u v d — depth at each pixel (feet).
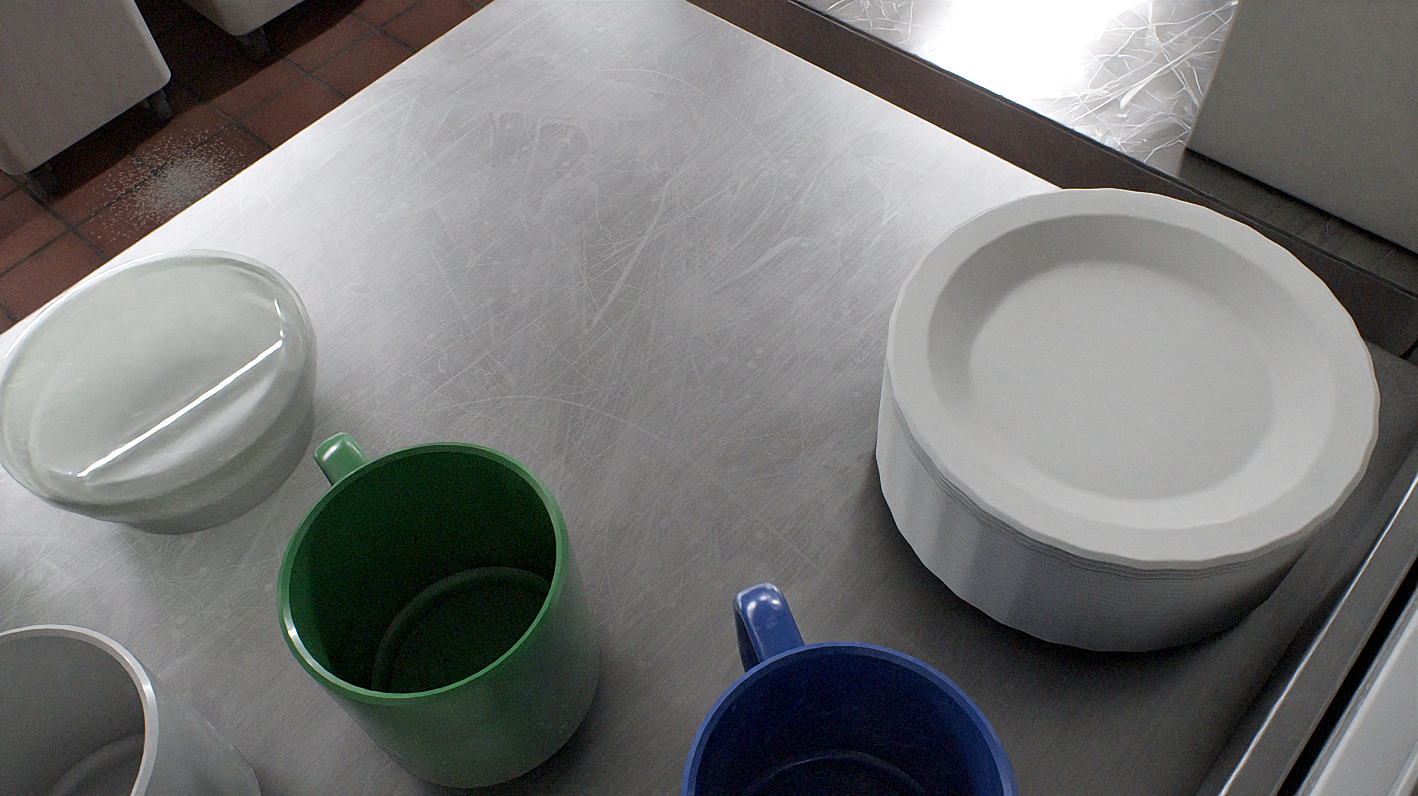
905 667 0.973
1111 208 1.340
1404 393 1.443
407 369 1.553
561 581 1.035
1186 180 1.765
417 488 1.169
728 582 1.345
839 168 1.729
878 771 1.168
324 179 1.777
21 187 6.264
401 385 1.538
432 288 1.635
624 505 1.412
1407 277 1.633
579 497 1.422
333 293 1.640
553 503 1.081
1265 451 1.176
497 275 1.642
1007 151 1.970
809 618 1.313
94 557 1.411
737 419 1.477
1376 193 1.630
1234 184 1.755
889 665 0.983
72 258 5.932
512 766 1.157
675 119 1.812
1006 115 1.917
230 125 6.465
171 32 6.991
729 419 1.477
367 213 1.729
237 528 1.424
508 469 1.114
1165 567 1.076
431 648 1.293
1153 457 1.183
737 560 1.360
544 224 1.695
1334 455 1.134
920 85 2.007
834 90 1.830
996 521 1.123
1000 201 1.671
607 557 1.372
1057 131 1.865
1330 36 1.527
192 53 6.861
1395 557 1.111
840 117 1.793
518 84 1.882
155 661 1.327
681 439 1.464
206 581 1.384
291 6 6.581
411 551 1.244
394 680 1.273
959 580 1.257
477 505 1.207
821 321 1.561
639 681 1.281
